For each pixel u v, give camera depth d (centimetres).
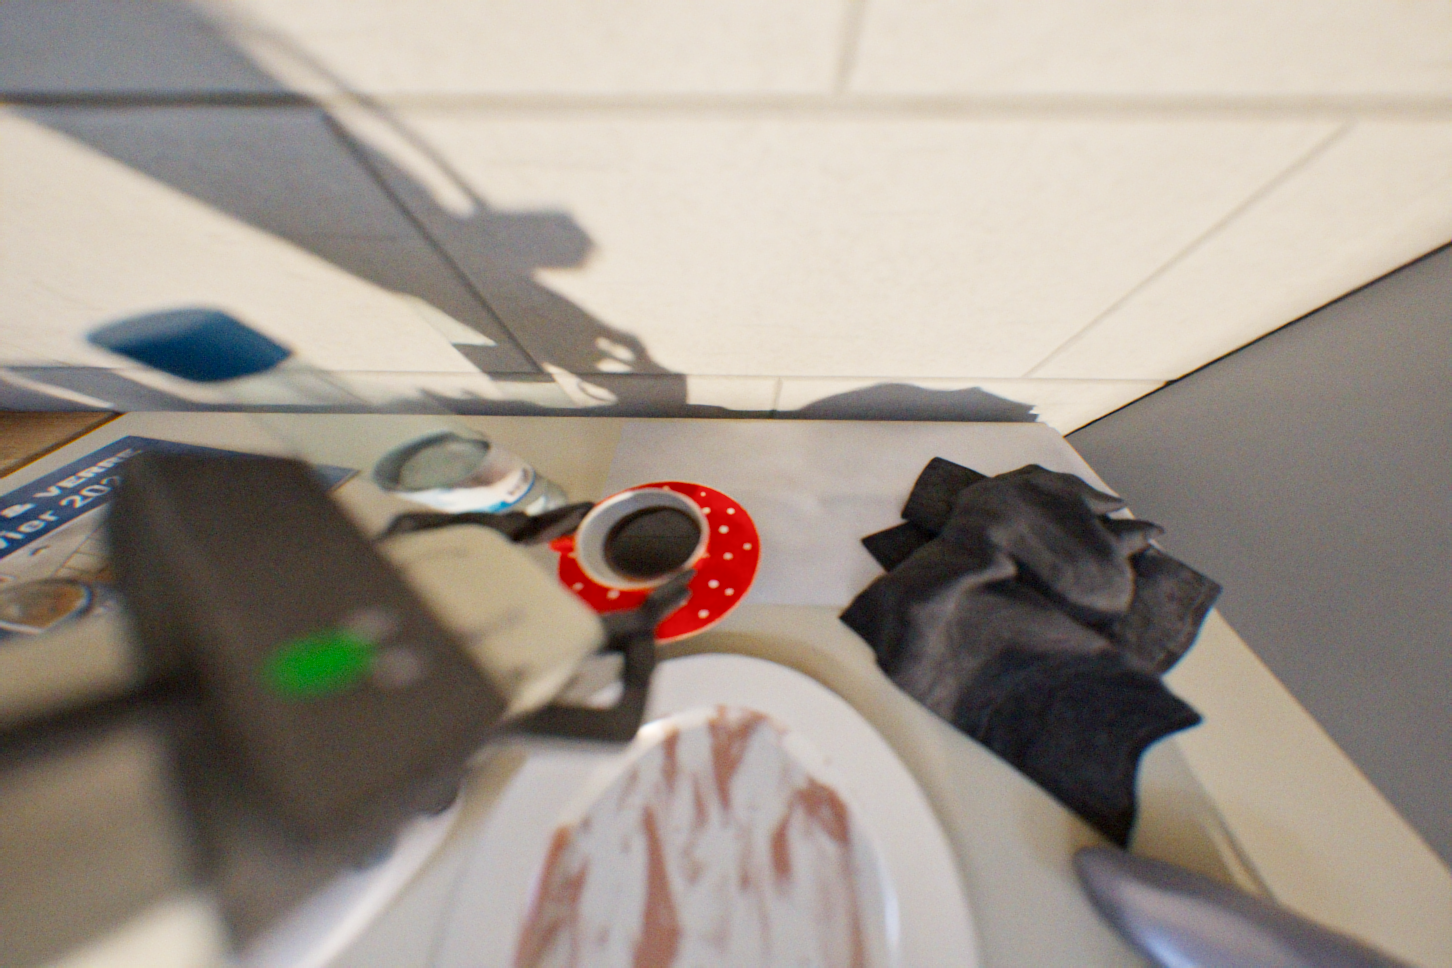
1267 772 17.1
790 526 26.6
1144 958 12.2
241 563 5.7
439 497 17.8
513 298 23.6
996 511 20.8
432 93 14.1
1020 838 15.6
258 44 12.9
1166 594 22.5
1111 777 16.6
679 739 17.6
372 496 28.7
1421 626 19.3
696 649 20.9
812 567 24.2
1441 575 18.8
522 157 16.0
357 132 15.3
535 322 25.6
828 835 15.4
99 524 7.1
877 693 19.3
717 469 30.6
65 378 33.5
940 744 17.8
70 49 13.1
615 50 12.9
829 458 31.3
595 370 30.8
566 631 10.7
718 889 14.3
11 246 20.7
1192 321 24.4
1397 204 17.2
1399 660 19.9
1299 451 23.6
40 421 37.7
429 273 21.9
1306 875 14.9
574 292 23.0
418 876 14.8
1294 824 15.9
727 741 17.6
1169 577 23.4
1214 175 16.2
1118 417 34.9
